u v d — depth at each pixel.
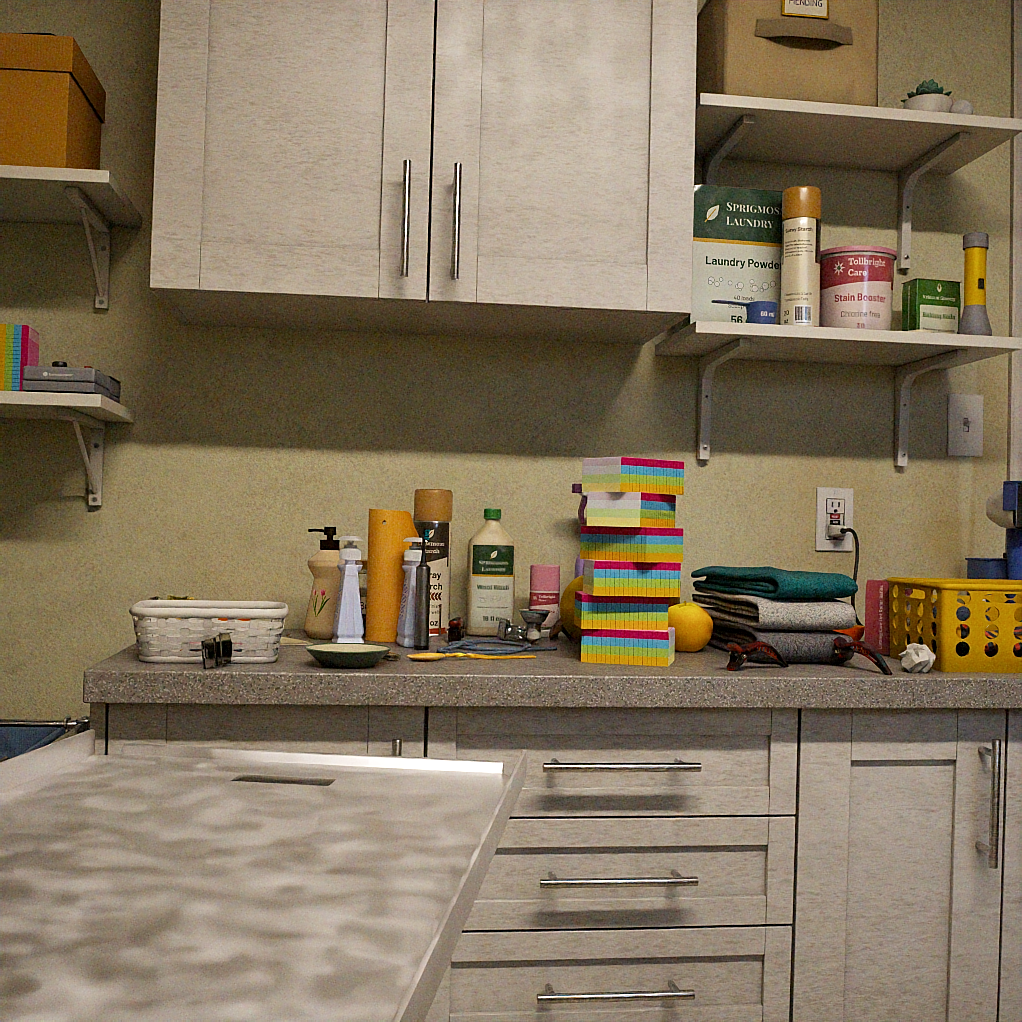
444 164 1.731
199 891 0.577
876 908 1.549
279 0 1.713
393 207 1.721
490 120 1.749
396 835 0.693
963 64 2.166
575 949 1.491
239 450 1.996
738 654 1.542
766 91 1.868
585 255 1.764
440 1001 1.469
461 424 2.043
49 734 1.814
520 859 1.491
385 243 1.719
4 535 1.947
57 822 0.698
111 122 1.976
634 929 1.503
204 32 1.691
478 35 1.740
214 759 0.898
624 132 1.773
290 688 1.412
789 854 1.526
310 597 1.845
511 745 1.492
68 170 1.706
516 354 2.056
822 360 2.084
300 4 1.716
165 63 1.684
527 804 1.485
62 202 1.825
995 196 2.170
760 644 1.561
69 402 1.702
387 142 1.722
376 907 0.560
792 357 2.059
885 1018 1.548
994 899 1.561
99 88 1.898
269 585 2.000
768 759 1.532
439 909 0.560
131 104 1.981
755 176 2.113
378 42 1.730
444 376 2.040
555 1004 1.495
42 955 0.484
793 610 1.631
